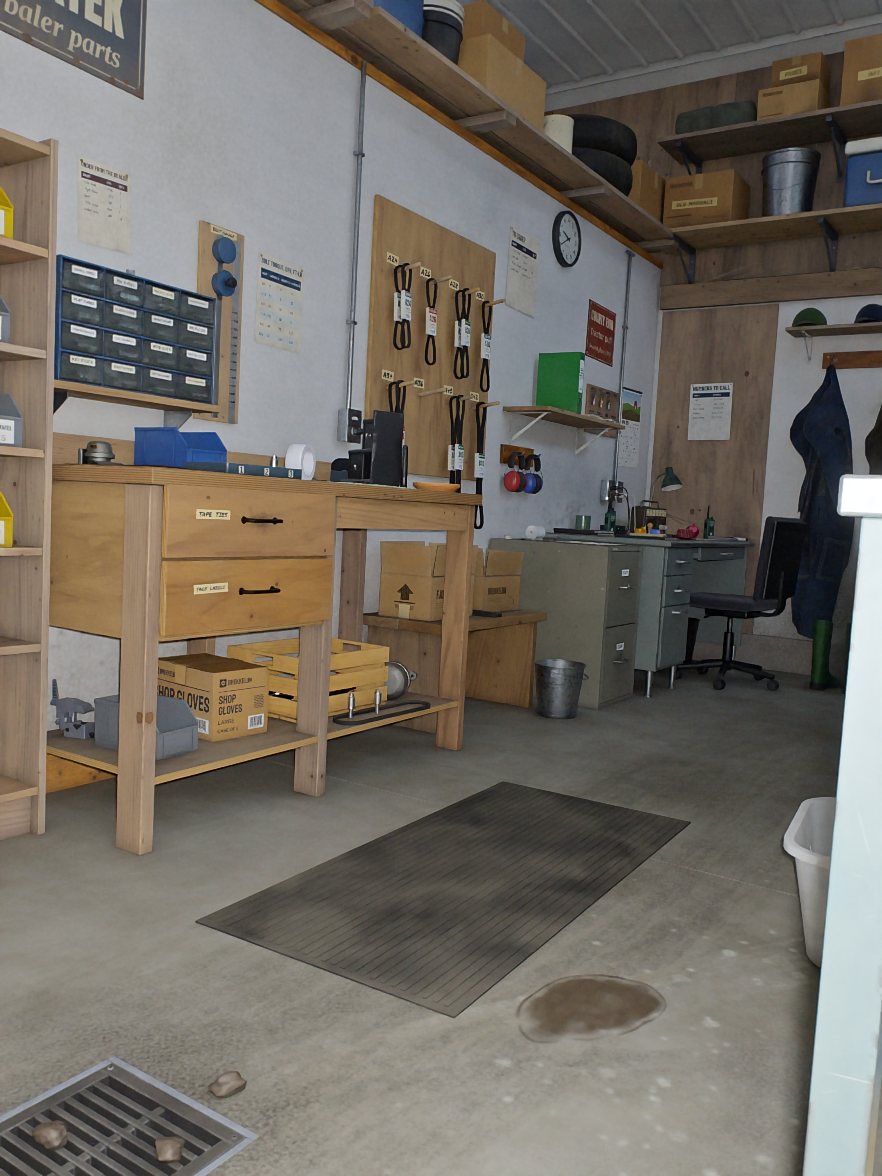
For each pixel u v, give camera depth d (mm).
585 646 4258
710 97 5754
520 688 4203
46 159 2212
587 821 2650
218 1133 1274
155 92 2743
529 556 4394
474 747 3436
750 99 5626
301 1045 1491
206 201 2933
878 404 5321
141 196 2736
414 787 2903
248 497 2392
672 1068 1483
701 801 2919
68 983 1640
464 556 3320
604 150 4820
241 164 3037
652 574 4542
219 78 2932
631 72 6016
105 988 1630
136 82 2684
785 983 1780
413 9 3507
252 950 1797
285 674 3423
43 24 2439
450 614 3361
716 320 5787
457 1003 1636
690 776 3201
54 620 2385
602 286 5294
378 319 3648
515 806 2751
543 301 4752
